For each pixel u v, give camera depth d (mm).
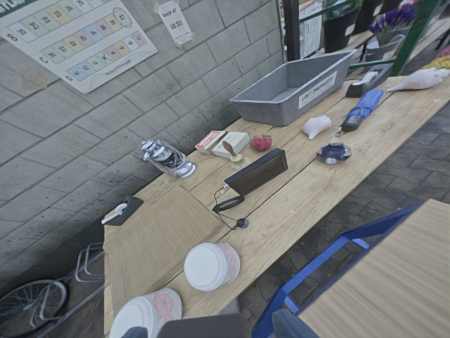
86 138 959
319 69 603
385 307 193
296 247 874
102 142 1023
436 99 388
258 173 377
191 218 452
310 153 438
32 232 1111
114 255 477
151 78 962
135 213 594
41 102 767
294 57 1004
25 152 845
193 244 387
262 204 391
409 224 235
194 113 1268
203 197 498
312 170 398
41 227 1126
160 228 476
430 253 207
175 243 414
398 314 185
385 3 1370
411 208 273
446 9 1965
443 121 1014
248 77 1353
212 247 273
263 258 307
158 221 502
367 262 226
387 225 354
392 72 1082
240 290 287
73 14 665
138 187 1392
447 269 193
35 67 695
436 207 235
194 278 247
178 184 607
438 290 185
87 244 1454
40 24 635
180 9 850
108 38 761
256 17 1095
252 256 318
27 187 939
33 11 610
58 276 1486
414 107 399
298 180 395
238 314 53
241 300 815
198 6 884
